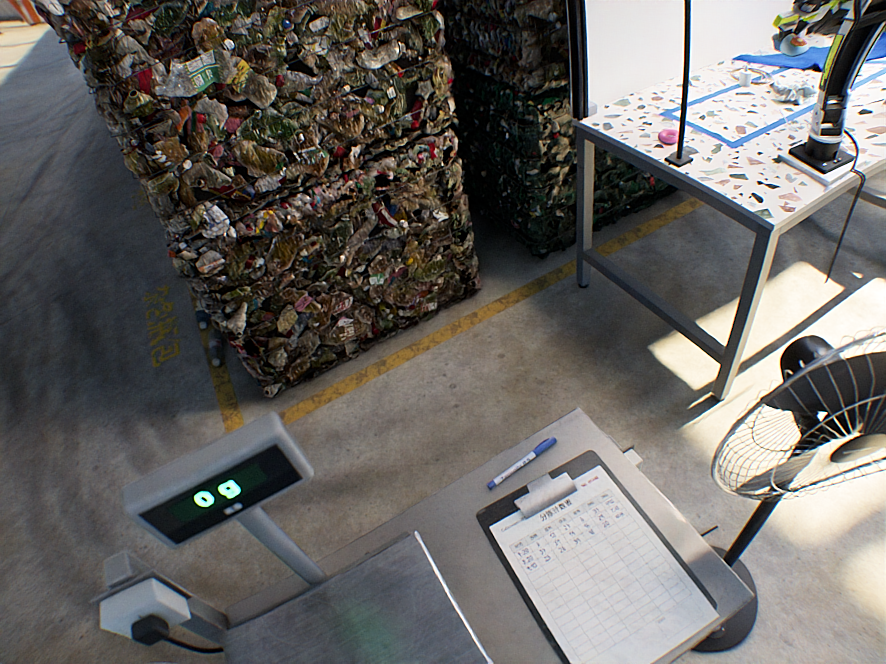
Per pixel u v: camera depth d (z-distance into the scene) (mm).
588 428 921
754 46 2033
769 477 761
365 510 1799
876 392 600
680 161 1507
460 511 858
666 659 637
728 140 1566
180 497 502
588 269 2288
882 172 2548
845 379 592
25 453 2266
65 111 6899
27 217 4330
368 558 727
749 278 1442
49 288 3304
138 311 2884
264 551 1755
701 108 1735
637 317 2180
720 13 1846
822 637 1262
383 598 682
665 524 778
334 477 1913
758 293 1460
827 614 1290
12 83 9681
